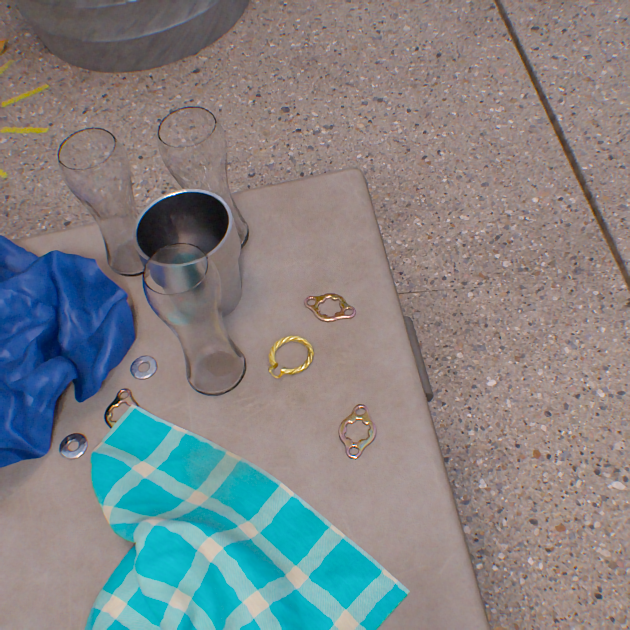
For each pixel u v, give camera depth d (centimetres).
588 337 137.8
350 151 166.1
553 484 125.3
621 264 145.3
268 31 188.4
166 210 76.9
